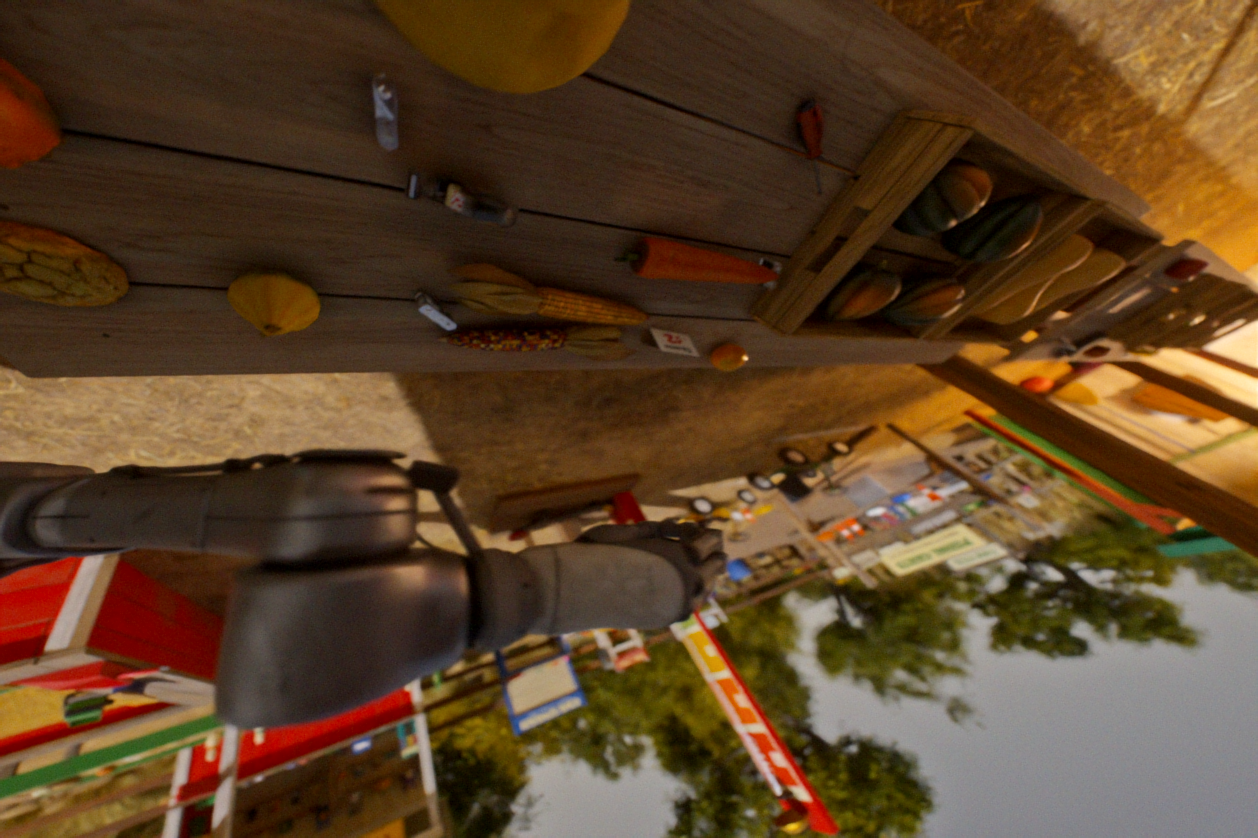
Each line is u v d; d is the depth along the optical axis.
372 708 5.265
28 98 0.240
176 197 0.334
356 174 0.362
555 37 0.239
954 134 0.455
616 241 0.513
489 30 0.230
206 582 2.102
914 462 6.845
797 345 0.893
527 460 2.185
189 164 0.320
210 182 0.333
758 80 0.411
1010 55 1.160
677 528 0.318
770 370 2.275
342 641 0.158
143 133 0.298
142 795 7.442
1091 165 0.715
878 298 0.641
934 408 4.258
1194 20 1.276
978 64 1.150
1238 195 2.454
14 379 0.976
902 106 0.491
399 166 0.368
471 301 0.495
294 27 0.280
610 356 0.625
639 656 8.032
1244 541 1.028
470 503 2.384
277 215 0.368
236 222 0.362
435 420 1.642
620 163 0.433
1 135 0.235
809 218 0.592
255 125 0.314
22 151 0.248
